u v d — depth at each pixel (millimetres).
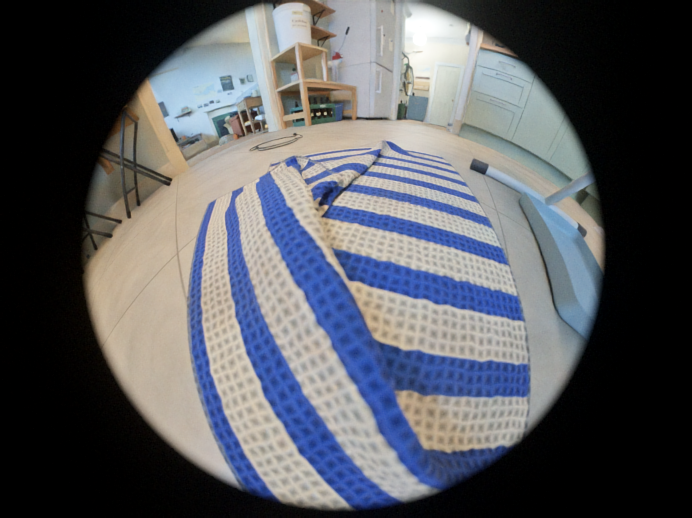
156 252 116
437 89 2457
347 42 674
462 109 960
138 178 386
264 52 497
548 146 389
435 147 363
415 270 87
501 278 76
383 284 83
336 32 598
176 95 1094
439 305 71
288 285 69
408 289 80
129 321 54
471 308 67
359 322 54
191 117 1708
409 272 87
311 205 99
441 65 1821
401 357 57
